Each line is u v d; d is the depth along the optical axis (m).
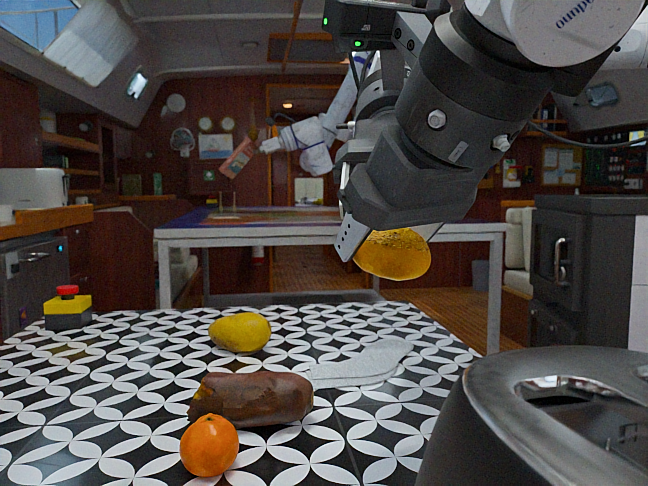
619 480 0.140
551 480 0.147
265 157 4.724
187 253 3.958
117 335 0.965
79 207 2.067
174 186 4.642
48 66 2.494
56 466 0.514
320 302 2.549
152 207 4.156
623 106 4.262
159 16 2.910
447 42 0.318
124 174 4.572
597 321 1.407
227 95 4.620
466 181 0.406
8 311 1.468
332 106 2.283
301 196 11.057
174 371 0.776
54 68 2.547
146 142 4.569
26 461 0.524
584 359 0.234
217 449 0.481
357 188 0.395
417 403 0.658
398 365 0.797
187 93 4.571
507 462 0.164
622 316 1.382
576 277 1.453
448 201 0.418
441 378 0.743
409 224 0.416
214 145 4.650
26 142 2.462
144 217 4.156
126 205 4.127
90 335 0.966
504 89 0.312
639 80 3.961
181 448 0.490
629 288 1.372
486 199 5.059
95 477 0.494
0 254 1.443
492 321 2.017
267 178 4.747
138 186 4.313
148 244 2.302
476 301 4.482
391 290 4.967
